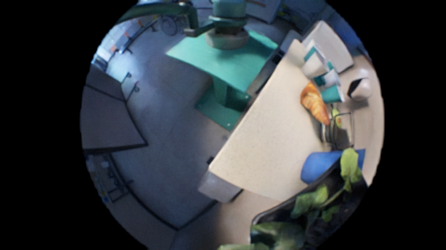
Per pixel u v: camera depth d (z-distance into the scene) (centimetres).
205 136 86.3
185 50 19.6
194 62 19.4
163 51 91.5
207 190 47.1
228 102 91.1
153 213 51.5
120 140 27.4
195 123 86.6
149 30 95.6
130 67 79.2
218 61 20.1
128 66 78.1
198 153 83.5
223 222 36.4
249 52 21.6
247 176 15.1
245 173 15.1
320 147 18.1
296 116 17.7
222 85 48.1
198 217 63.4
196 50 20.0
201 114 88.2
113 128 23.9
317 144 17.9
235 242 14.4
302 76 19.9
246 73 20.5
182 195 73.7
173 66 90.5
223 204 58.9
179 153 81.0
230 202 54.7
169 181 74.3
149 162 73.2
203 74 93.3
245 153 15.5
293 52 21.4
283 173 15.9
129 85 77.4
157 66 87.7
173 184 74.5
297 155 16.7
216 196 47.1
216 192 47.6
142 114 78.7
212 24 12.7
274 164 15.9
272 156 16.0
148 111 80.6
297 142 17.0
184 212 68.5
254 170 15.3
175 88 87.9
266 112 16.8
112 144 17.4
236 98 92.5
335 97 13.8
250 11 110.0
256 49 22.2
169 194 70.8
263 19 122.8
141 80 82.2
